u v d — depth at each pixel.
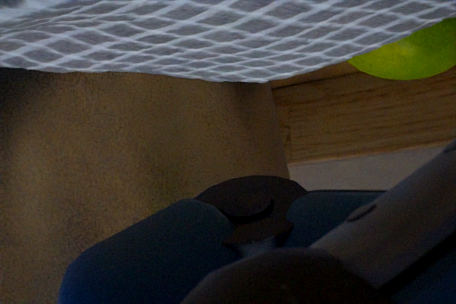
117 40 0.259
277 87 0.811
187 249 0.093
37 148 0.453
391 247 0.061
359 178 0.777
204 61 0.293
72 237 0.447
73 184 0.453
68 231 0.447
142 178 0.464
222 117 0.499
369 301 0.059
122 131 0.466
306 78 0.775
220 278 0.062
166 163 0.471
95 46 0.266
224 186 0.103
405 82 0.724
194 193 0.475
